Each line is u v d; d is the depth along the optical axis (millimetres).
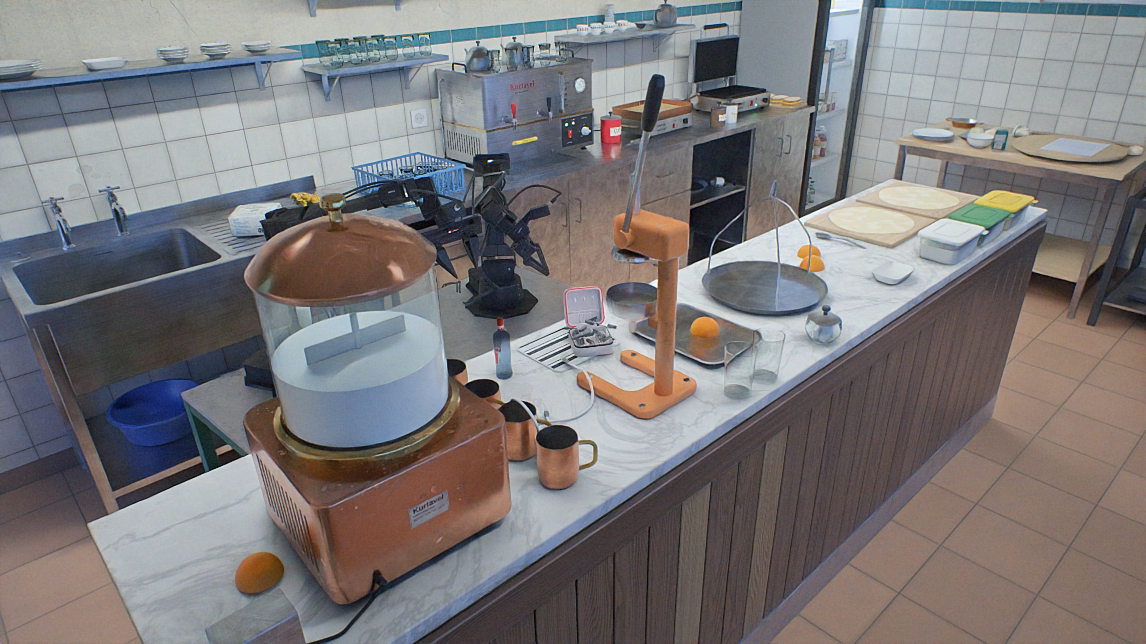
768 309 2038
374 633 1098
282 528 1249
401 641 1101
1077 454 2910
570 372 1765
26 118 2512
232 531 1300
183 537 1290
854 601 2284
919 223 2599
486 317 2150
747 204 4589
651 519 1452
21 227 2601
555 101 3544
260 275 1022
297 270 998
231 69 2899
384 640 1087
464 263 3274
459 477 1184
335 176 3338
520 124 3443
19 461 2837
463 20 3524
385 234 1070
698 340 1886
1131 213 3579
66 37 2515
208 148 2935
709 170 4707
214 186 2997
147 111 2750
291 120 3122
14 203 2565
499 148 3407
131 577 1209
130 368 2417
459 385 1314
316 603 1152
